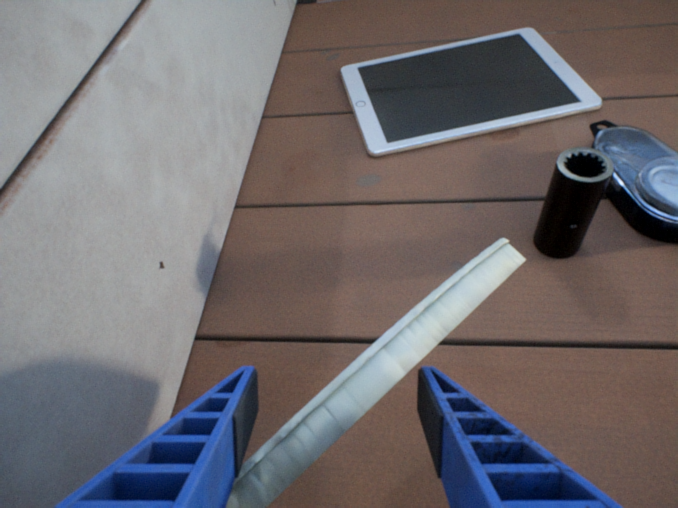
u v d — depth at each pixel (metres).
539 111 0.466
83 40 0.235
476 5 0.632
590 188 0.306
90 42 0.240
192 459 0.110
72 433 0.225
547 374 0.310
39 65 0.206
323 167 0.466
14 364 0.192
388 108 0.503
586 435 0.284
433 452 0.132
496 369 0.317
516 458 0.110
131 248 0.274
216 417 0.121
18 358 0.194
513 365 0.317
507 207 0.404
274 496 0.130
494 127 0.461
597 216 0.386
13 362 0.192
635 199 0.363
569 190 0.313
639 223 0.366
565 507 0.086
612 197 0.390
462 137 0.463
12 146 0.192
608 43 0.538
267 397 0.325
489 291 0.161
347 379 0.137
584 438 0.284
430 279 0.368
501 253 0.181
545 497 0.098
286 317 0.363
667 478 0.265
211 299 0.383
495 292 0.354
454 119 0.478
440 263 0.377
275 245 0.410
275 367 0.338
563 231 0.341
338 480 0.286
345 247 0.399
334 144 0.486
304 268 0.391
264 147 0.498
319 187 0.449
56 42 0.217
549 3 0.611
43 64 0.209
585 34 0.556
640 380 0.301
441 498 0.273
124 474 0.097
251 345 0.352
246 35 0.474
